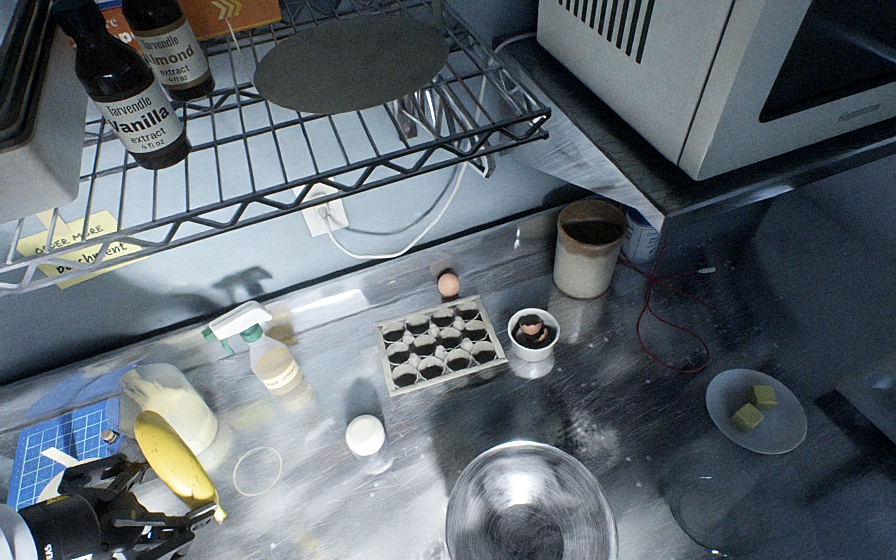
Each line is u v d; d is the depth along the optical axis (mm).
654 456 782
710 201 480
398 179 408
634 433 807
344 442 837
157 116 366
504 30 730
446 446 819
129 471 516
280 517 769
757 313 932
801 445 774
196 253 824
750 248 1033
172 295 870
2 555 361
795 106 446
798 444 755
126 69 337
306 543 742
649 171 513
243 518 772
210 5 518
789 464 758
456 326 924
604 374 878
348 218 883
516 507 749
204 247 821
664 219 476
